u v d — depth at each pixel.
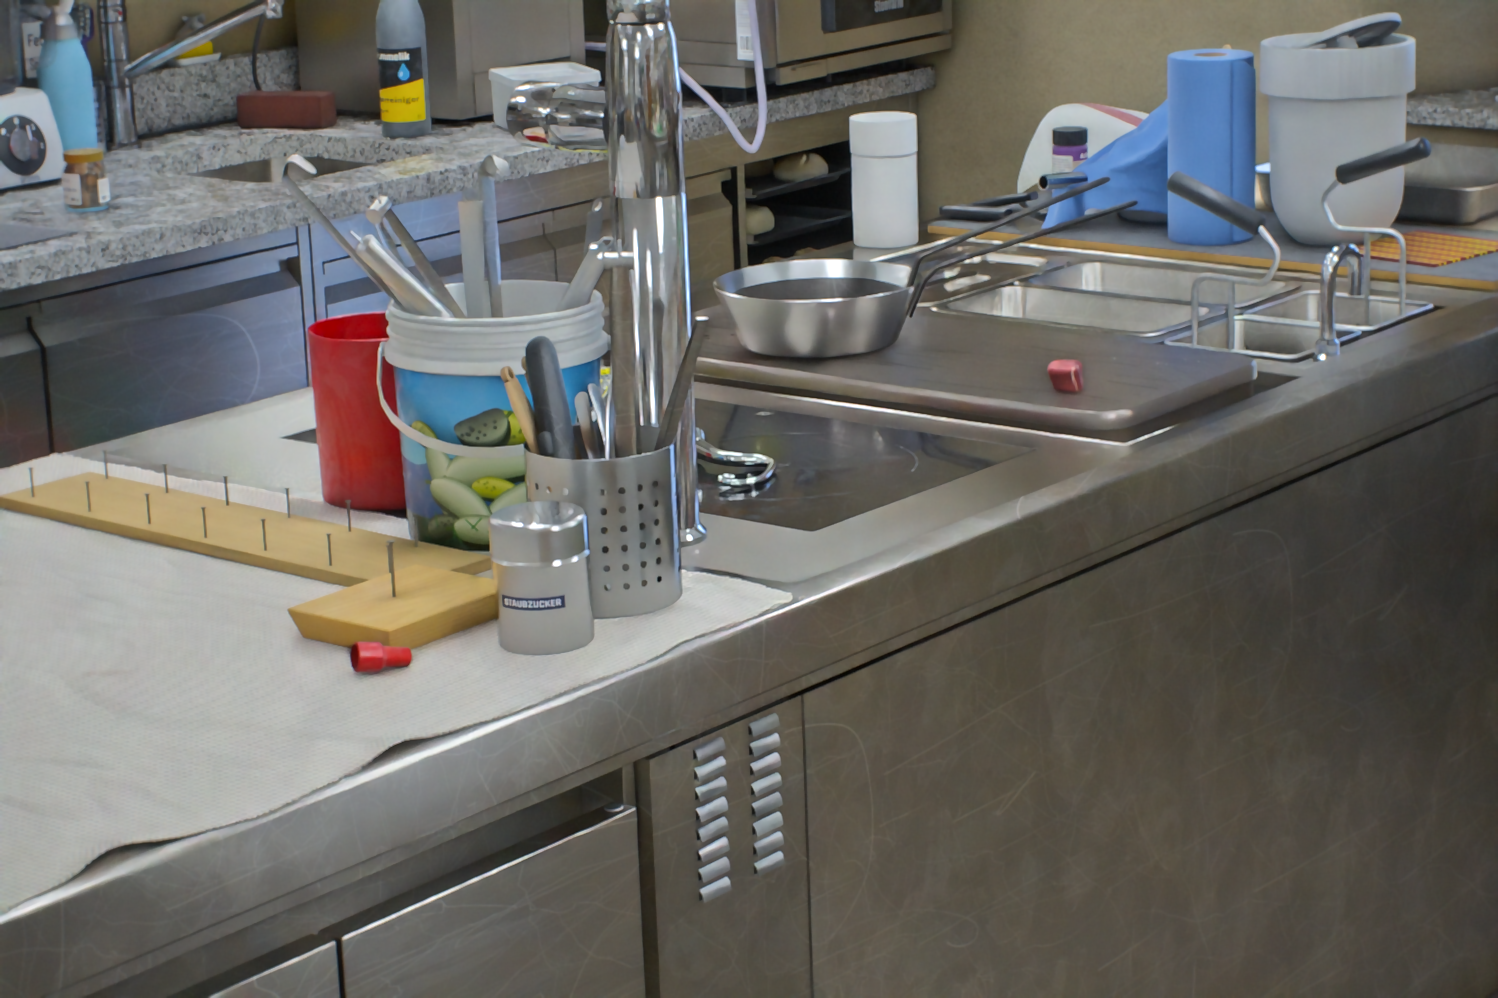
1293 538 3.502
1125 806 3.308
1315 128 4.097
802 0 5.637
